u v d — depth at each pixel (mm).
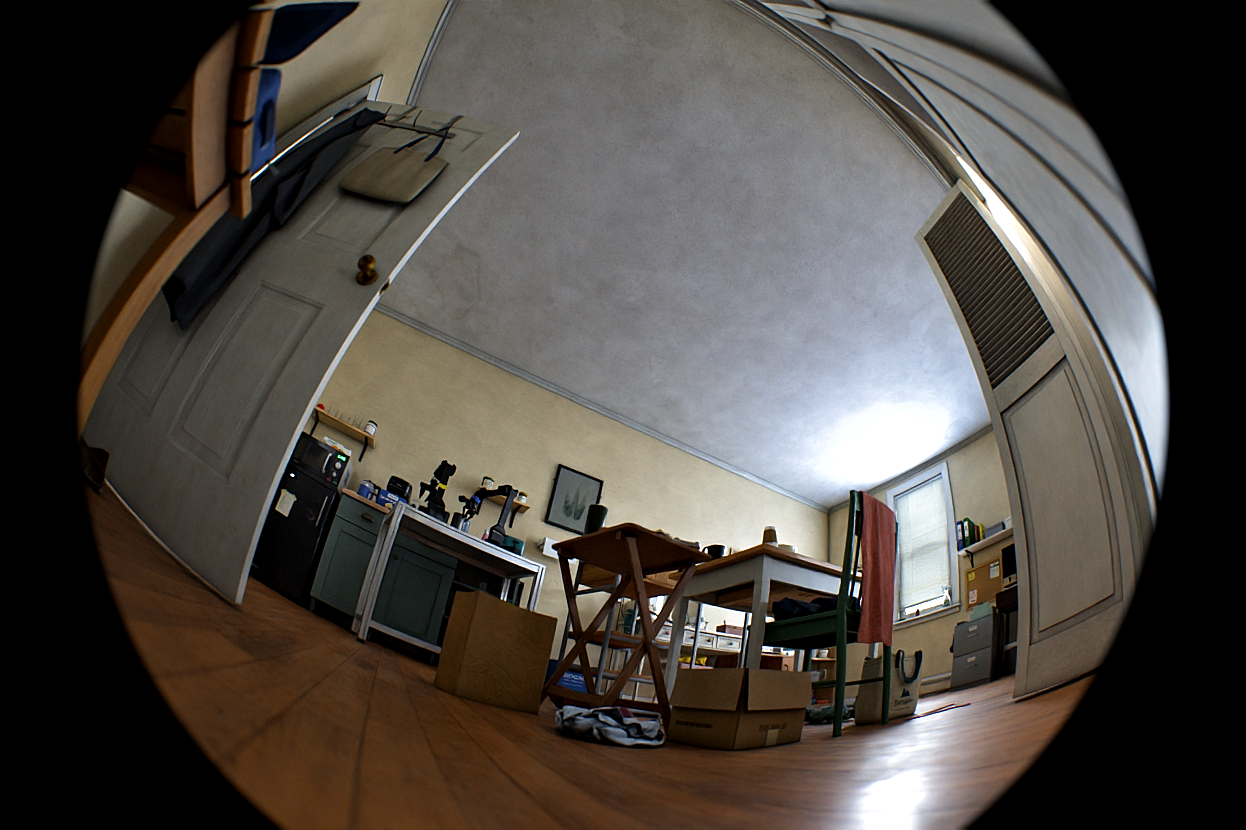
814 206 2368
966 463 3695
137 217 472
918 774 288
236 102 225
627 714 1601
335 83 1198
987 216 1178
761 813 278
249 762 98
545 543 3414
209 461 669
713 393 3957
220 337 798
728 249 2773
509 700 1155
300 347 902
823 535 5184
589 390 4218
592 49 1800
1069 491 676
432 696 848
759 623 1430
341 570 2222
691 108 2035
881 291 2727
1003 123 215
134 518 462
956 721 629
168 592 280
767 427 4215
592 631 1565
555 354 3892
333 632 1416
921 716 998
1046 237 346
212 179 278
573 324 3570
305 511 2238
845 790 314
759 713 908
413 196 1242
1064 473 713
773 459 4641
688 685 1052
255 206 877
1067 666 424
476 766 355
